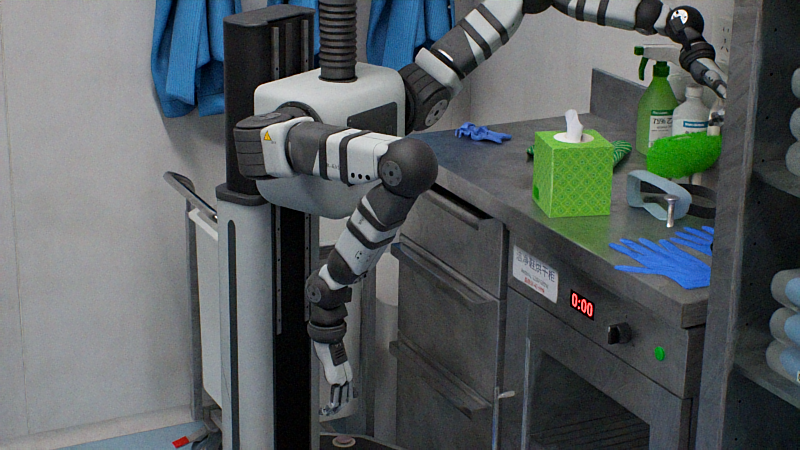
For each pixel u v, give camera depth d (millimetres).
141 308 3711
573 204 2711
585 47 3416
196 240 3427
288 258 2895
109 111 3527
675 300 2358
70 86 3468
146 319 3726
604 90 3326
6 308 3556
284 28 2756
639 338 2505
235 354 2905
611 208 2767
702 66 2758
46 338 3624
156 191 3638
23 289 3562
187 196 3236
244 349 2889
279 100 2637
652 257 2527
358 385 3423
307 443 3068
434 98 2848
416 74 2865
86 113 3504
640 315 2494
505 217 2793
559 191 2698
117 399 3755
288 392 2981
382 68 2797
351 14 2668
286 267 2895
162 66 3490
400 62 3645
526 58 3647
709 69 2752
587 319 2639
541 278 2758
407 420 3334
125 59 3507
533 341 2814
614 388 2592
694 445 2462
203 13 3375
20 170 3474
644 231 2652
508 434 2947
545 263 2739
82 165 3536
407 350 3241
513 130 3243
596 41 3374
